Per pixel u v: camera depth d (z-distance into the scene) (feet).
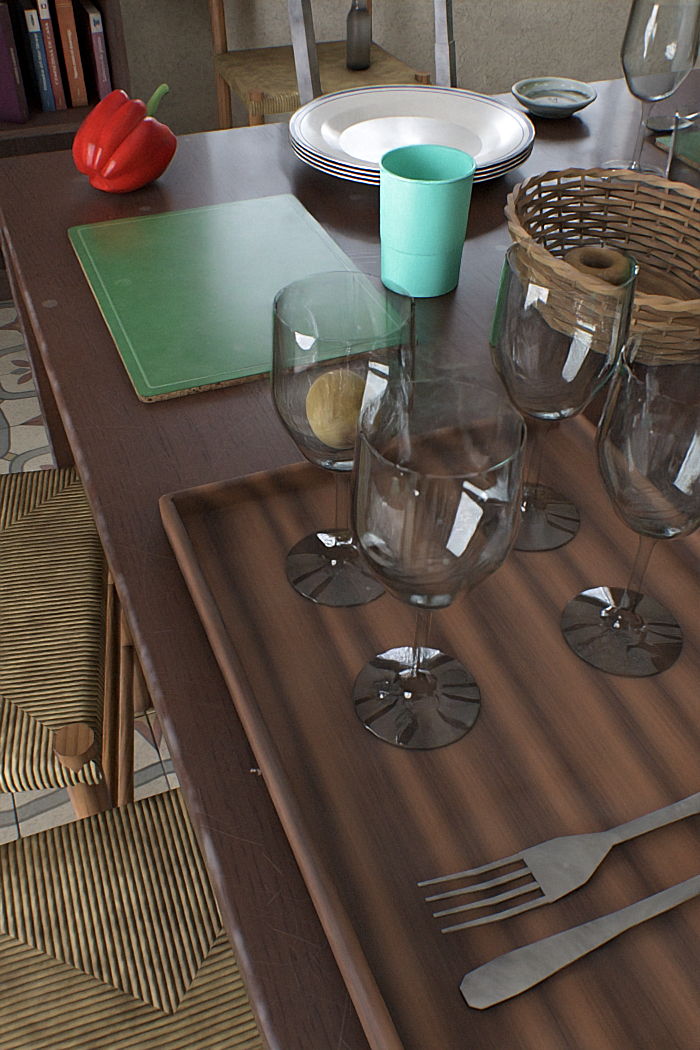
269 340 2.386
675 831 1.401
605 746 1.510
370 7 7.856
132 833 2.568
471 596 1.749
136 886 2.459
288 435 2.129
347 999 1.232
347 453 1.964
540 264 2.340
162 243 2.776
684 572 1.802
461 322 2.502
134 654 4.375
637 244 2.851
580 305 2.306
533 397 2.250
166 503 1.841
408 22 8.503
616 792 1.448
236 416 2.180
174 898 2.439
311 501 1.942
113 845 2.542
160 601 1.749
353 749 1.500
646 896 1.326
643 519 1.912
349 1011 1.221
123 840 2.553
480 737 1.520
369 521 1.899
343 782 1.456
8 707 2.873
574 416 2.078
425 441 2.012
